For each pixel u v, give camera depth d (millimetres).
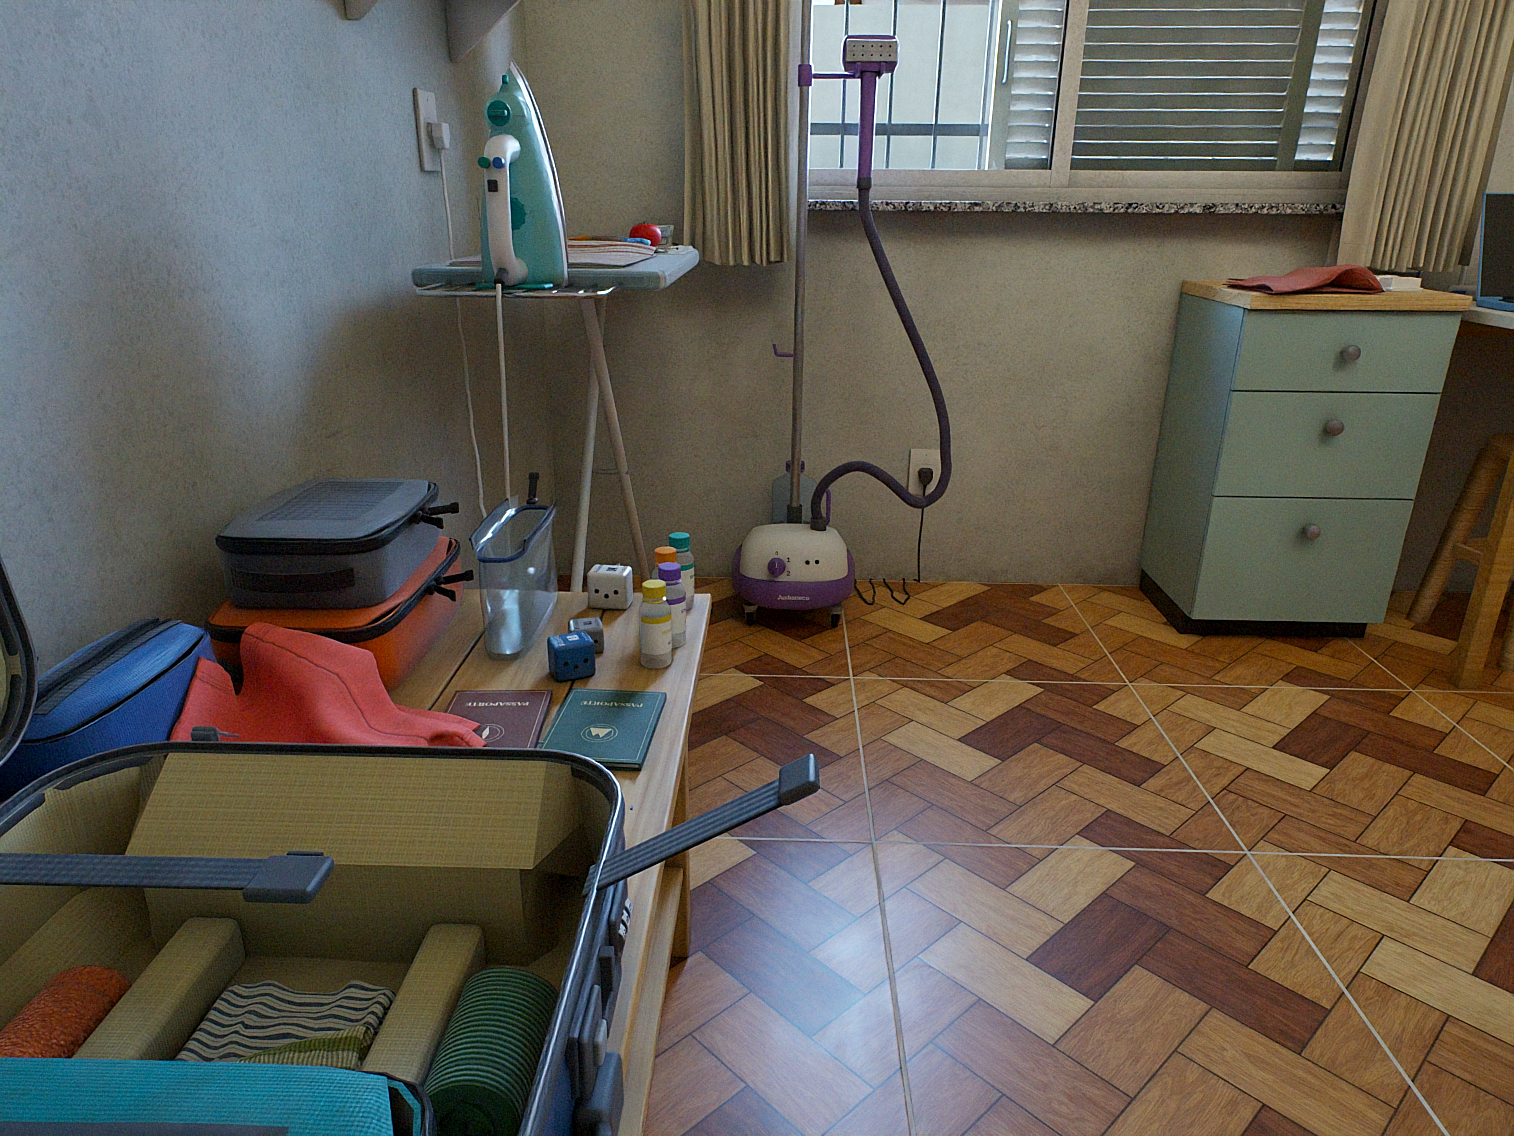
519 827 617
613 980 496
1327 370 2101
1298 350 2088
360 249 1406
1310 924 1431
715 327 2478
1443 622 2462
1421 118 2114
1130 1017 1265
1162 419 2506
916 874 1526
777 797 501
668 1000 1283
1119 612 2501
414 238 1609
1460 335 2375
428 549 1106
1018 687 2112
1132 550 2648
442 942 598
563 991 450
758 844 1592
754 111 2136
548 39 2266
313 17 1258
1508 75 2120
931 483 2591
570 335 2495
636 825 782
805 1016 1260
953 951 1371
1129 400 2510
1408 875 1538
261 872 532
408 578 1046
